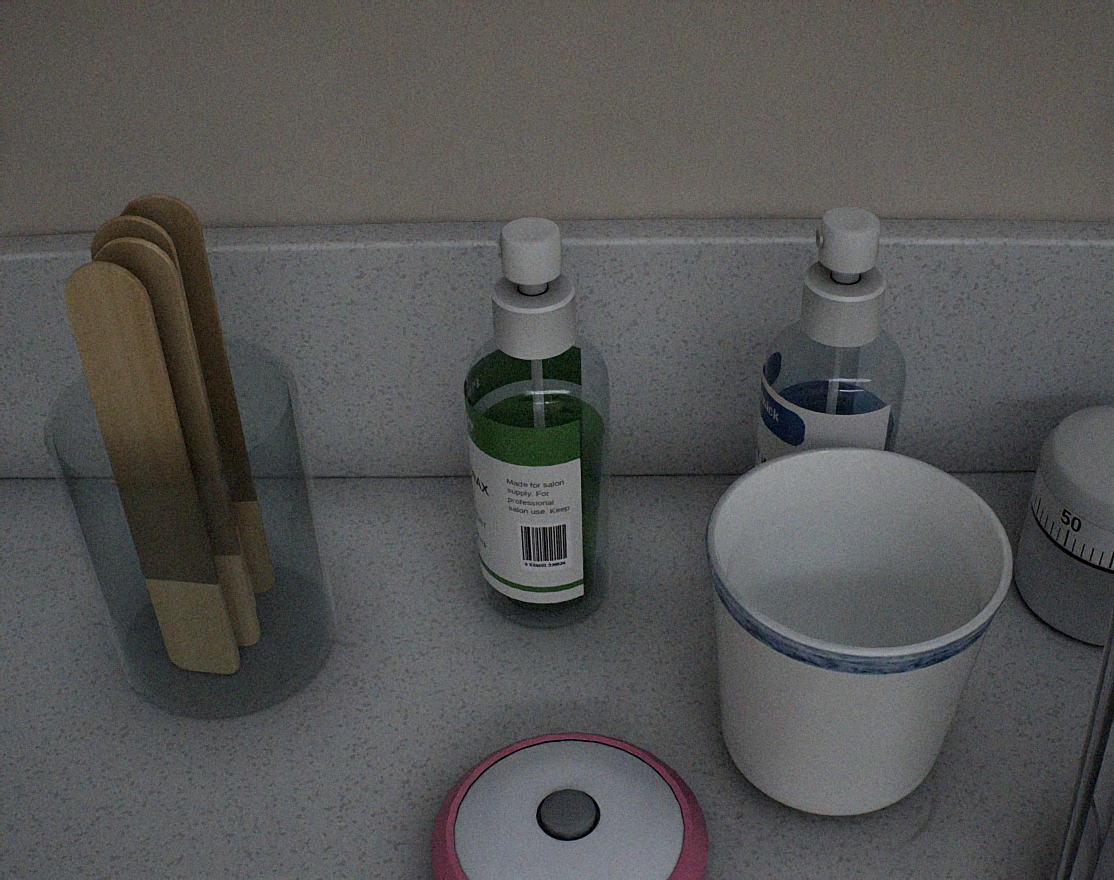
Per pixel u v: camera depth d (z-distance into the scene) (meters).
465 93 0.434
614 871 0.344
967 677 0.352
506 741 0.411
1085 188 0.449
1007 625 0.443
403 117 0.439
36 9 0.415
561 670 0.434
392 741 0.412
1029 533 0.439
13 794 0.395
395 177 0.453
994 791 0.390
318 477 0.512
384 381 0.483
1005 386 0.479
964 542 0.367
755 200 0.456
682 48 0.423
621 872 0.344
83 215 0.462
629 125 0.440
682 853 0.353
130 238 0.346
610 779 0.367
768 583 0.396
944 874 0.368
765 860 0.375
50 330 0.471
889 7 0.412
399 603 0.459
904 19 0.415
